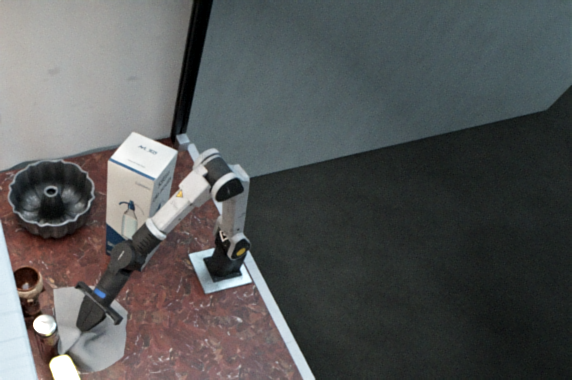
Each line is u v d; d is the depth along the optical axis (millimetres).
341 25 1884
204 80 1945
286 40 1879
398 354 2104
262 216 2462
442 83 2319
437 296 2225
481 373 2054
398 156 2616
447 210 2444
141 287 1281
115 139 1496
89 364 1166
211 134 2219
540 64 2381
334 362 2096
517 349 2097
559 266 2277
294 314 2206
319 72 2062
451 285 2249
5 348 188
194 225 1367
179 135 1476
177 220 961
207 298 1260
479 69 2300
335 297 2239
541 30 2182
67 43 1191
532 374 2045
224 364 1176
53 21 1134
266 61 1941
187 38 1234
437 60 2178
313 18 1824
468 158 2594
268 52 1906
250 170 2520
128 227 1172
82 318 1124
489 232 2376
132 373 1173
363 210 2460
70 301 1267
